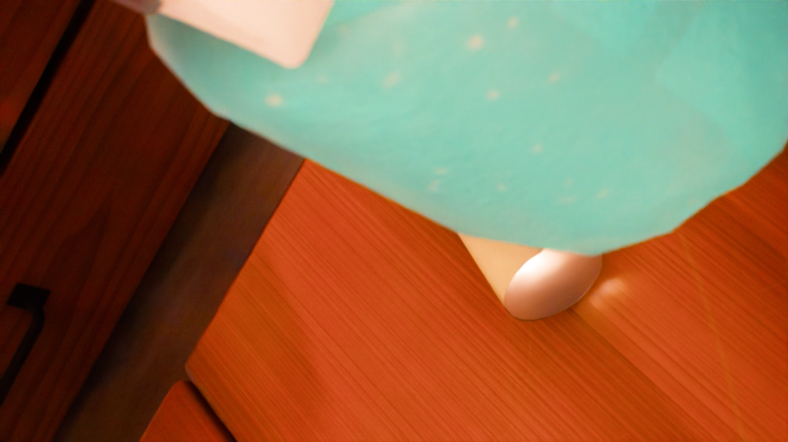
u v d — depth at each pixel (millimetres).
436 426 213
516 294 192
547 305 197
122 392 1716
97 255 1609
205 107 1587
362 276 231
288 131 51
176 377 1653
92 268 1615
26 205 1526
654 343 191
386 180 54
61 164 1524
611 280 198
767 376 178
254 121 51
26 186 1514
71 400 1695
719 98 52
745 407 179
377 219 231
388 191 56
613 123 50
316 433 230
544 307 197
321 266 238
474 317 213
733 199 188
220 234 1658
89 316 1646
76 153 1527
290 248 244
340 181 239
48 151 1507
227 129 1694
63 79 1473
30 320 1604
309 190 244
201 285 1660
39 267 1575
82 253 1597
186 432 251
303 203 244
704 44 50
